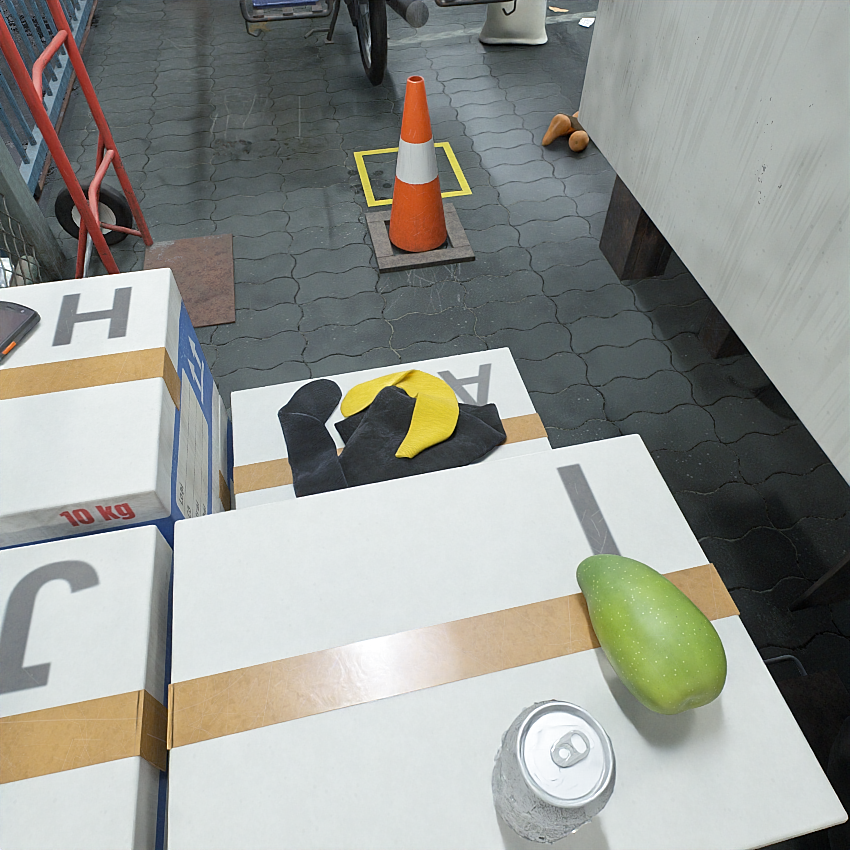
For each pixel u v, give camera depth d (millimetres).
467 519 598
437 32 2889
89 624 536
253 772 467
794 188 486
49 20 2437
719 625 534
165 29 2919
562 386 1547
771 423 1474
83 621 538
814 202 469
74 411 682
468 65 2673
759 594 1215
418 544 582
